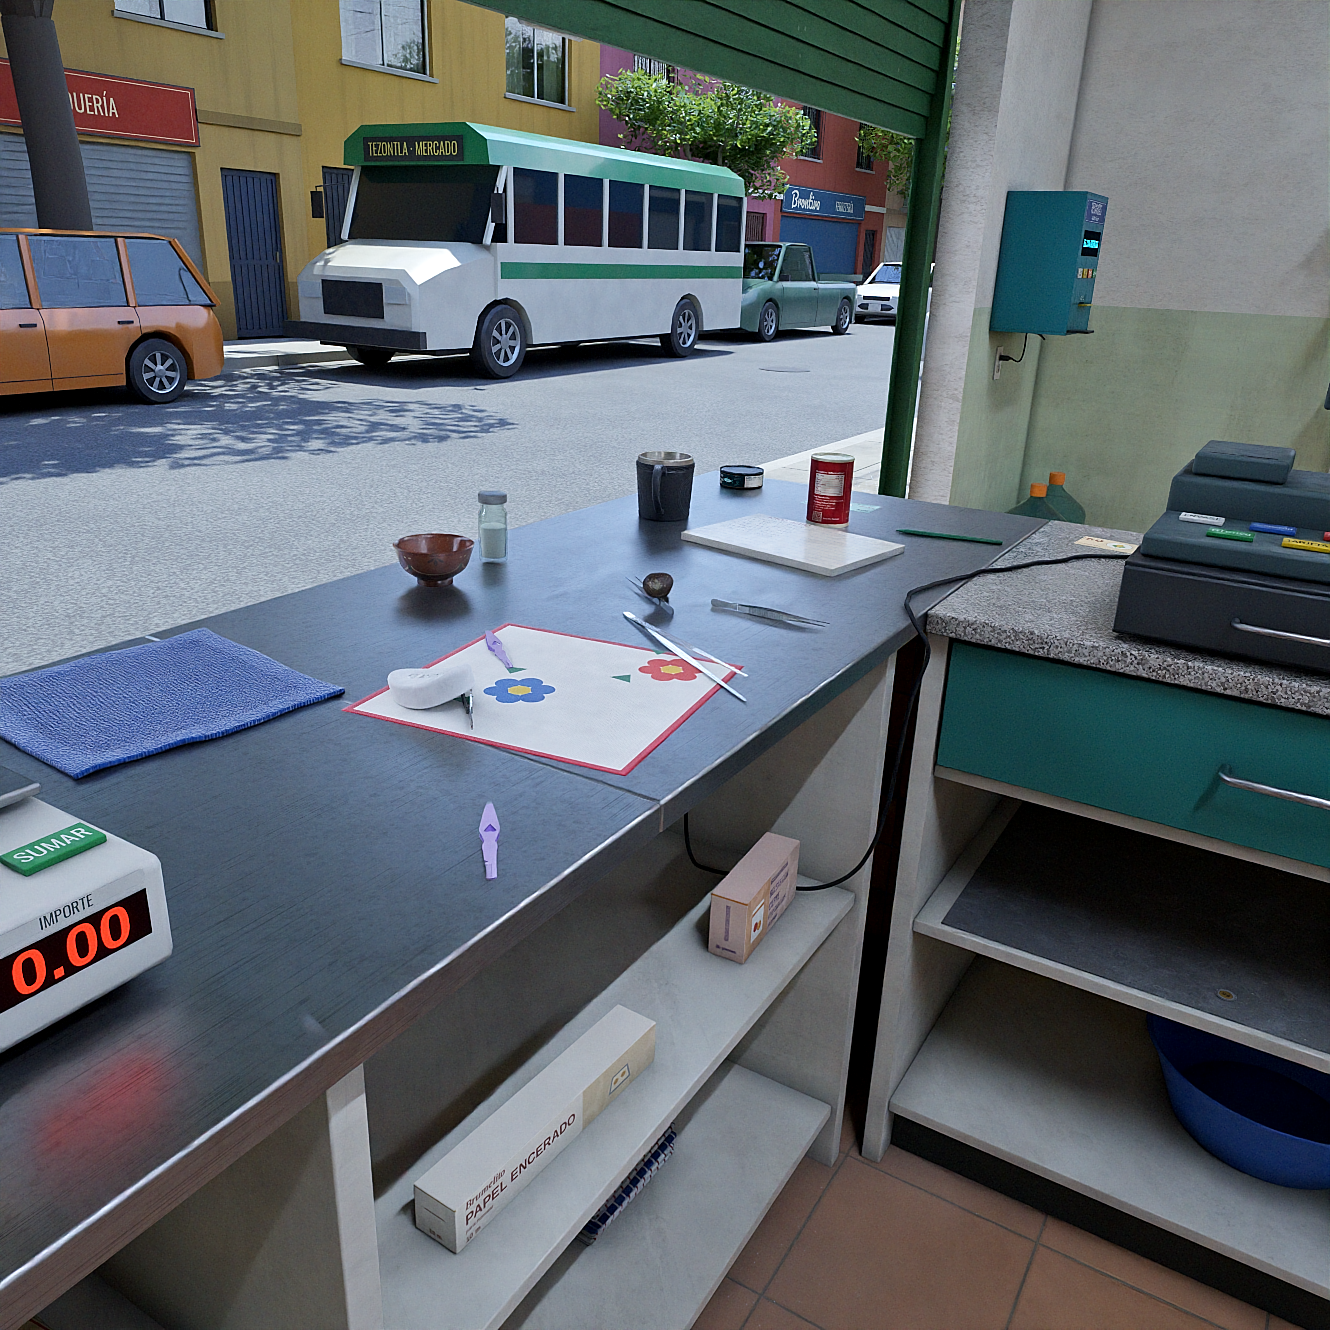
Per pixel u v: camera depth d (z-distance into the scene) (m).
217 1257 0.803
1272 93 3.849
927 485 3.878
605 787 0.909
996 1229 1.620
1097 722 1.344
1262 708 1.241
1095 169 4.203
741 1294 1.503
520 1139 1.028
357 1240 0.715
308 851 0.797
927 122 3.530
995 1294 1.518
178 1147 0.535
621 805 0.880
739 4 2.413
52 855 0.612
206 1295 0.832
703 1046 1.235
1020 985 1.976
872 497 2.054
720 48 2.418
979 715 1.423
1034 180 3.908
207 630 1.217
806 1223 1.618
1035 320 3.732
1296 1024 1.383
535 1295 1.357
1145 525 4.474
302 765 0.927
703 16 2.321
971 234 3.563
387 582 1.431
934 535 1.773
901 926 1.580
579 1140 1.098
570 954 1.386
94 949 0.602
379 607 1.333
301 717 1.019
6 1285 0.464
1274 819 1.268
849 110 3.030
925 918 1.580
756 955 1.399
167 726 0.981
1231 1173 1.581
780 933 1.446
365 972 0.668
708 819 1.646
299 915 0.721
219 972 0.663
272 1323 0.786
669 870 1.583
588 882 0.813
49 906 0.578
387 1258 0.963
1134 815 1.353
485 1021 1.261
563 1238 0.993
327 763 0.932
